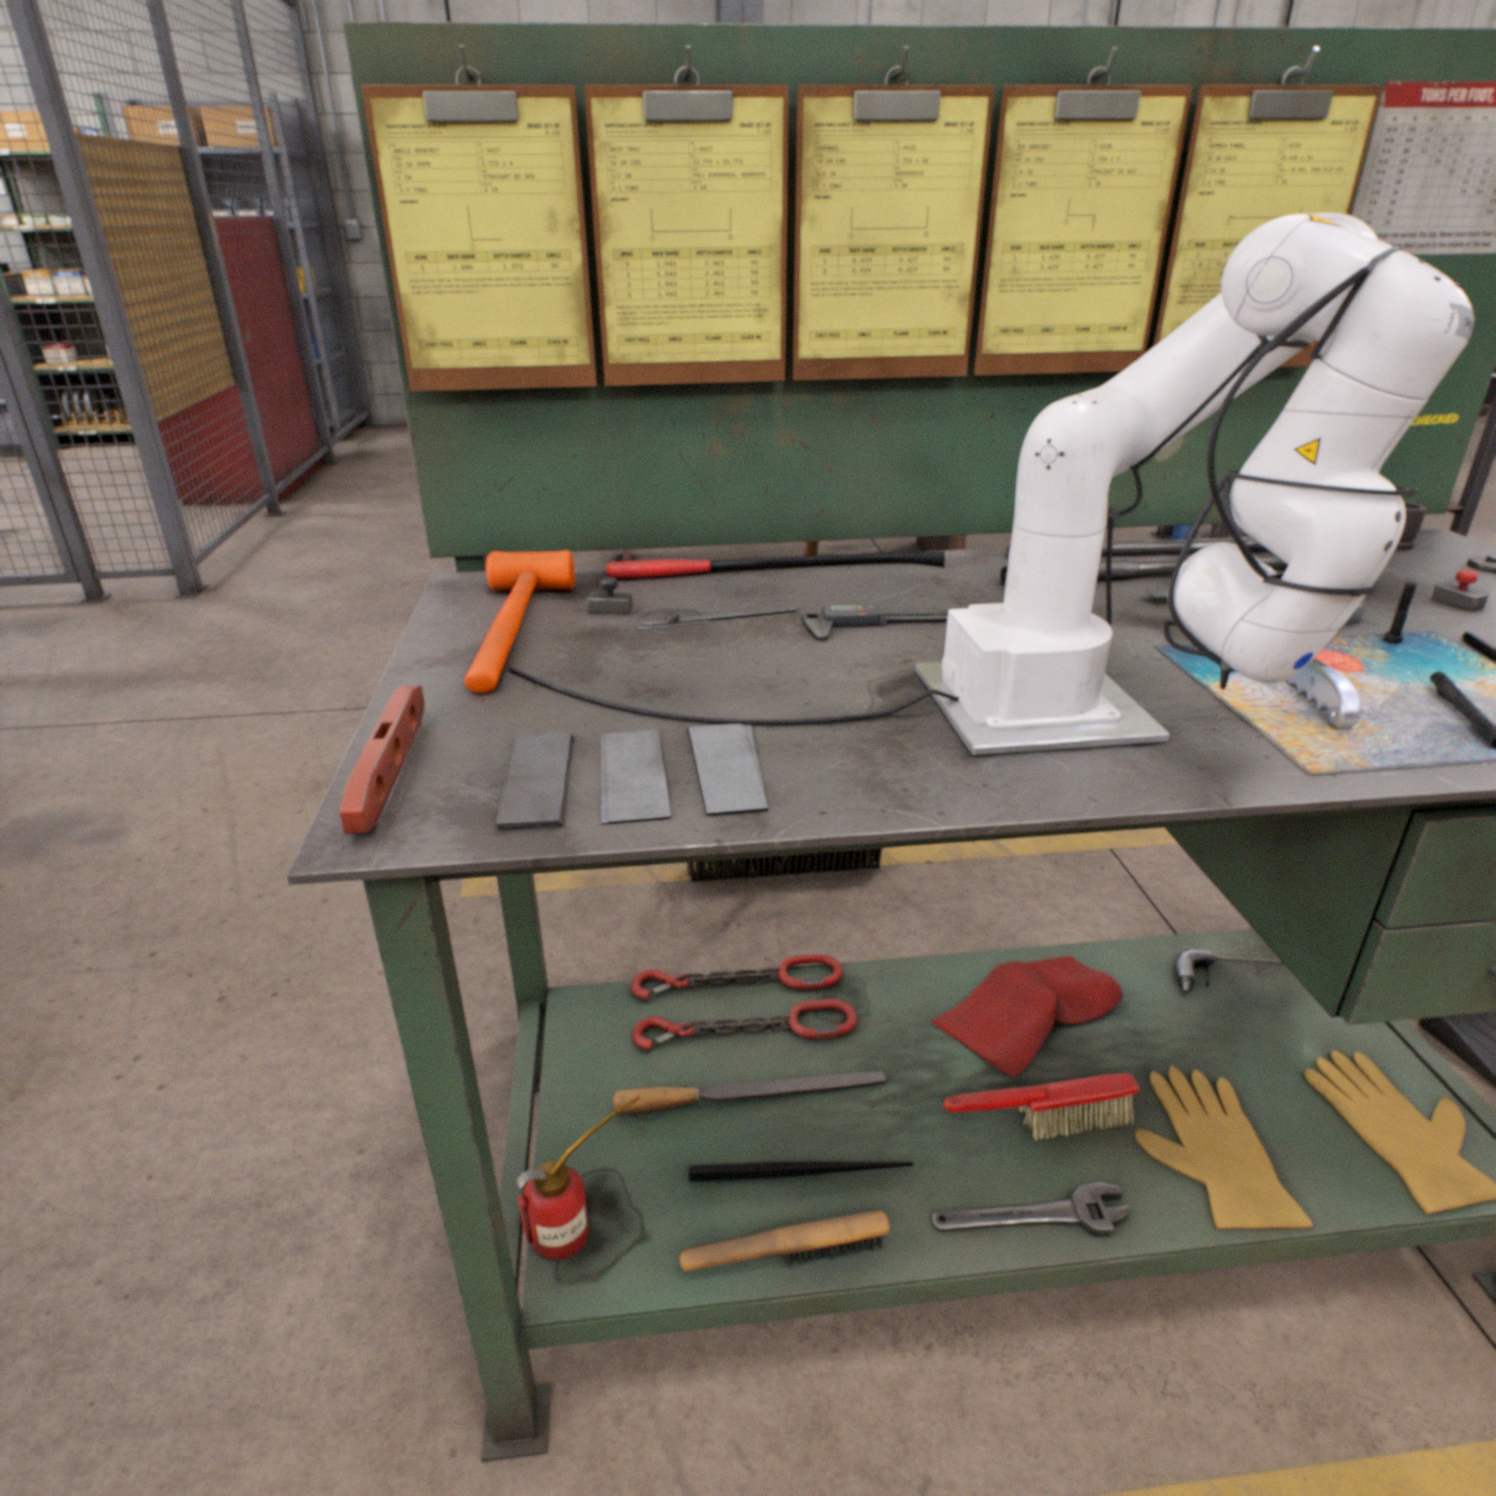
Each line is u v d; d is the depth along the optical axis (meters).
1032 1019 1.527
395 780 0.867
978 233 1.215
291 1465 1.206
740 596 1.271
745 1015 1.587
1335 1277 1.402
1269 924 1.152
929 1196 1.296
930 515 1.406
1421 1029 1.816
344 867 0.760
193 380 4.146
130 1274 1.424
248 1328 1.354
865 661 1.089
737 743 0.920
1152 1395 1.267
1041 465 0.851
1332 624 0.755
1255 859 1.171
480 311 1.195
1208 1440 1.220
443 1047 0.903
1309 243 0.675
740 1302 1.178
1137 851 2.318
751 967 1.981
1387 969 1.003
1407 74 1.207
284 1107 1.685
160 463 3.689
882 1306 1.209
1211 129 1.189
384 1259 1.440
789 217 1.207
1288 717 0.960
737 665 1.083
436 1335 1.343
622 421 1.299
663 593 1.284
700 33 1.109
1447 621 1.174
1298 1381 1.280
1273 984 1.638
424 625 1.194
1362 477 0.709
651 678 1.056
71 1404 1.270
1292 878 1.106
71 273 5.914
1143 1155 1.348
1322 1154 1.347
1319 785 0.851
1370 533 0.702
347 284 6.411
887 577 1.330
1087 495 0.850
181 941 2.068
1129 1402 1.260
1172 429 0.899
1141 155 1.194
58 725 2.936
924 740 0.929
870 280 1.226
